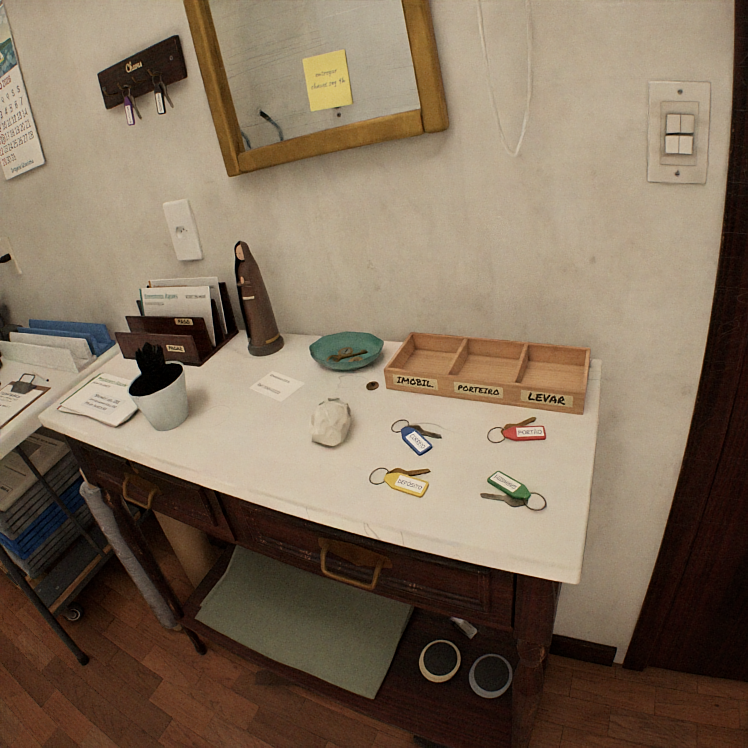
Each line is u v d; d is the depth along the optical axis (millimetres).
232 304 1015
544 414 616
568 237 658
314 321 938
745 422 654
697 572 821
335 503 551
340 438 626
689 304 619
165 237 1011
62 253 1231
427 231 750
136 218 1024
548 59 556
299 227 849
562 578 434
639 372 701
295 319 957
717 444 677
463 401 671
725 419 654
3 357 1361
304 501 561
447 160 682
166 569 1536
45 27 872
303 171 791
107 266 1157
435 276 782
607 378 730
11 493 1265
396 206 752
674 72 495
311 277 891
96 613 1400
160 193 956
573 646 1055
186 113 832
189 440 701
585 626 1025
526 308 739
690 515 757
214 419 737
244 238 915
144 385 715
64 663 1244
